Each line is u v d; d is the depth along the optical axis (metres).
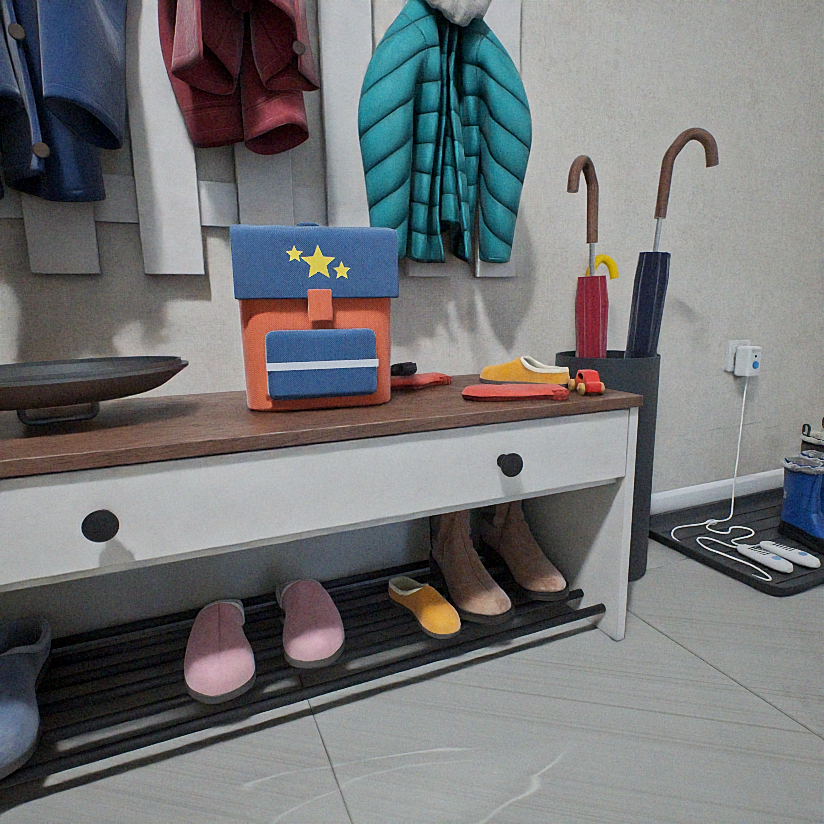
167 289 0.916
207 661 0.741
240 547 0.672
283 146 0.865
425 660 0.818
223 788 0.660
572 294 1.242
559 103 1.150
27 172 0.691
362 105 0.865
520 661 0.888
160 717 0.777
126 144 0.860
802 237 1.517
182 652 0.843
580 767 0.683
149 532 0.608
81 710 0.793
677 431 1.447
